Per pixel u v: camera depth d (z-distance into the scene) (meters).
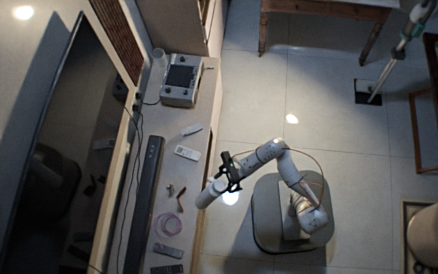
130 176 1.871
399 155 2.371
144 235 1.681
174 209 1.789
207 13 1.941
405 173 2.316
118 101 1.490
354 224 2.201
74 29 1.068
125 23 1.622
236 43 2.821
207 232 2.235
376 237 2.157
